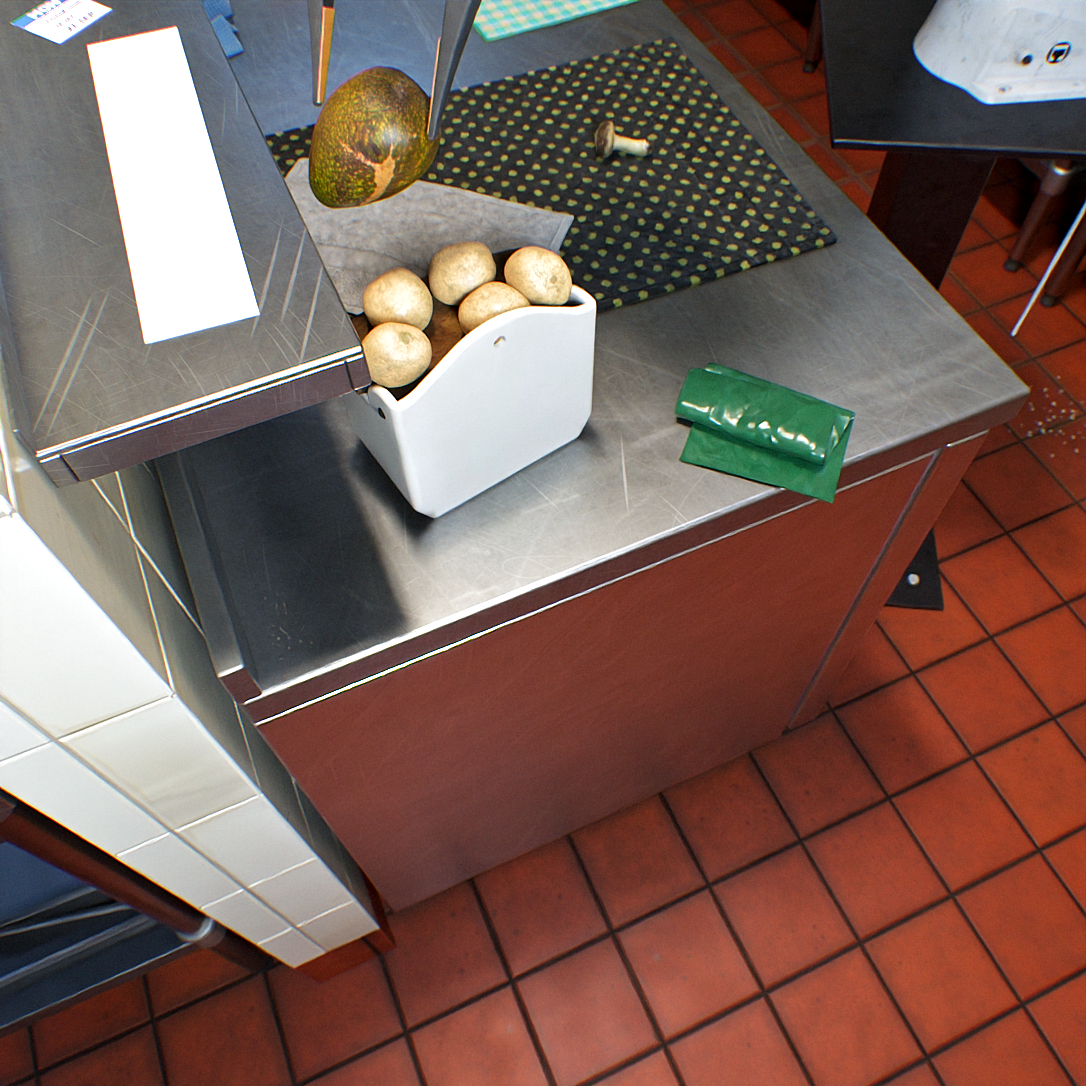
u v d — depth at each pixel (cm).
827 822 147.7
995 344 199.6
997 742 154.2
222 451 79.3
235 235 55.4
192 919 107.7
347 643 69.8
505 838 124.1
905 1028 132.5
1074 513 177.1
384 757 85.7
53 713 55.0
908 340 84.7
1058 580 169.6
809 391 81.8
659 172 96.9
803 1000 134.6
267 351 50.7
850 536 90.5
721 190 95.2
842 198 94.9
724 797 150.0
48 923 112.6
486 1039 132.6
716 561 82.1
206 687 70.2
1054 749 153.3
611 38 110.3
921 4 111.2
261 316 52.0
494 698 85.5
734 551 82.0
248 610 71.4
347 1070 130.9
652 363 83.8
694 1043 132.0
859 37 107.9
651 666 95.9
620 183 96.0
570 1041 132.3
